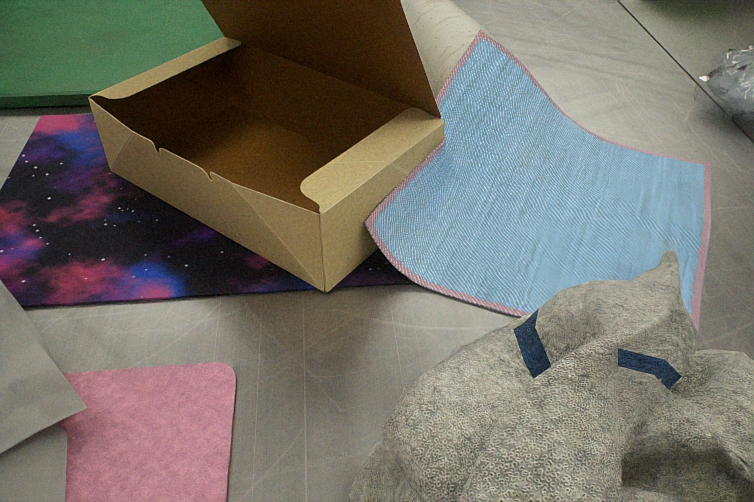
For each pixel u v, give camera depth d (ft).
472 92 1.527
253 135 1.668
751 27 2.181
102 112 1.401
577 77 1.927
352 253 1.272
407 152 1.286
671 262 0.757
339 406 1.074
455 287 1.272
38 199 1.470
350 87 1.476
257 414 1.062
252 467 0.993
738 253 1.357
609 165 1.576
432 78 1.685
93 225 1.404
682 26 2.190
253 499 0.956
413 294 1.265
